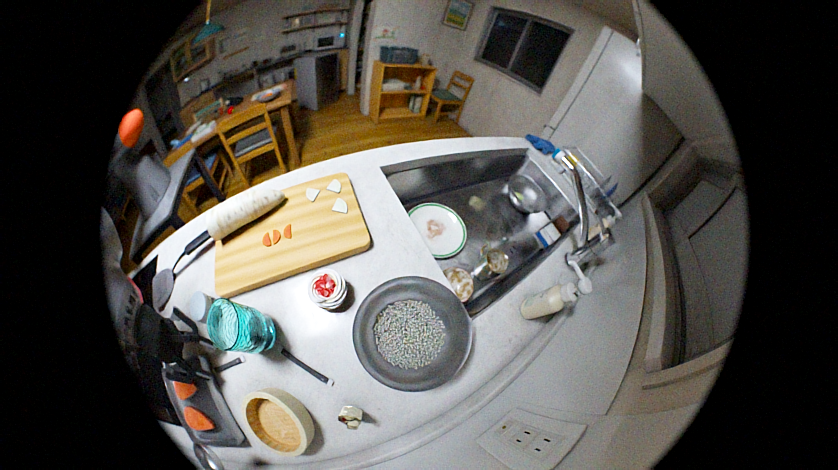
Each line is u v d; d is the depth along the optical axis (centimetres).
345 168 45.0
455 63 197.4
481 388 25.6
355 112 218.5
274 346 22.0
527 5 70.9
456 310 27.8
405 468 11.4
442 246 60.8
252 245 27.2
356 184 43.0
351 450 15.7
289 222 31.7
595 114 63.9
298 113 200.5
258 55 119.8
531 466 5.6
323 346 24.9
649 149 42.6
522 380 22.3
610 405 6.4
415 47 156.5
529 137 82.0
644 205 39.2
